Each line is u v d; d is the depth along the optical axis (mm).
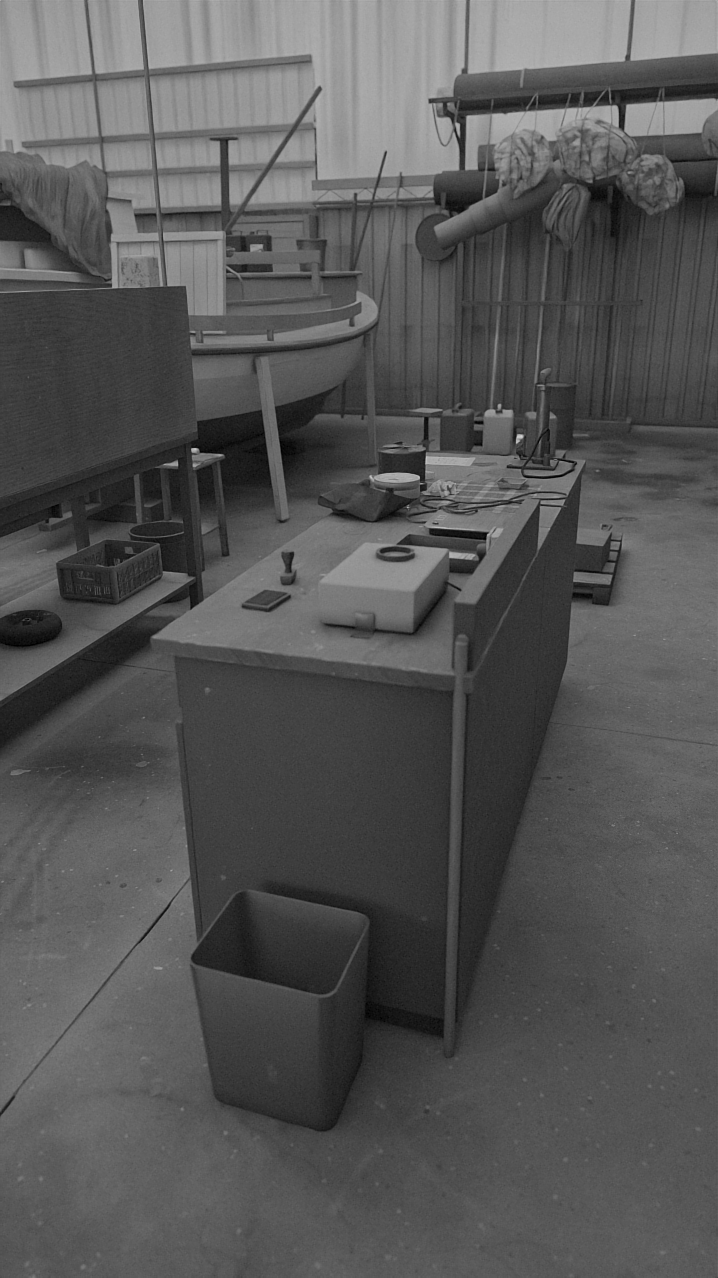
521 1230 1588
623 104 8337
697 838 2669
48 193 7402
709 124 7530
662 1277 1511
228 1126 1789
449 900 1787
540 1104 1827
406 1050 1957
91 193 7841
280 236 9981
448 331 10025
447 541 2306
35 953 2252
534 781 2978
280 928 1909
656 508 6324
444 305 9939
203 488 7094
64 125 10534
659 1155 1718
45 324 3048
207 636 1790
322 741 1773
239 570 5128
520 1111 1812
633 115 8774
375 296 10141
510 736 2242
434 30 9045
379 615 1780
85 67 10289
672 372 9450
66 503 6686
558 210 7807
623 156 7497
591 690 3613
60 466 3205
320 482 7242
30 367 3000
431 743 1696
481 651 1677
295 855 1899
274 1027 1693
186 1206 1636
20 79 10568
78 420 3275
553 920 2342
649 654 3942
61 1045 1982
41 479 3115
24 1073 1914
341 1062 1749
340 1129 1779
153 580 4213
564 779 2987
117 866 2579
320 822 1847
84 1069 1922
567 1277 1513
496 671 1911
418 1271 1525
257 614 1901
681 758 3105
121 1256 1555
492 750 1978
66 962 2221
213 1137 1766
